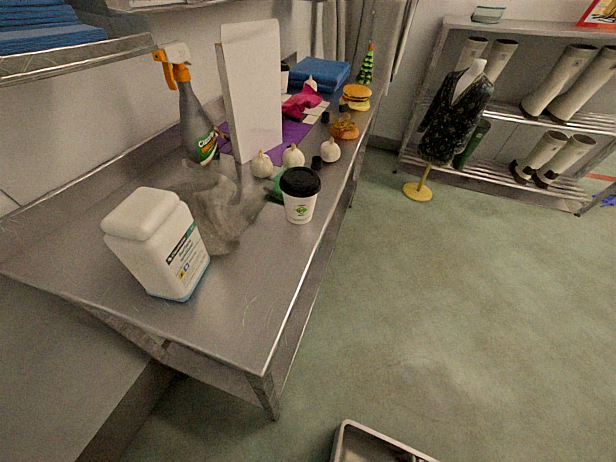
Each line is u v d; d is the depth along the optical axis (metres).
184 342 0.362
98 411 0.738
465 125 1.517
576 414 1.073
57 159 0.471
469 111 1.443
